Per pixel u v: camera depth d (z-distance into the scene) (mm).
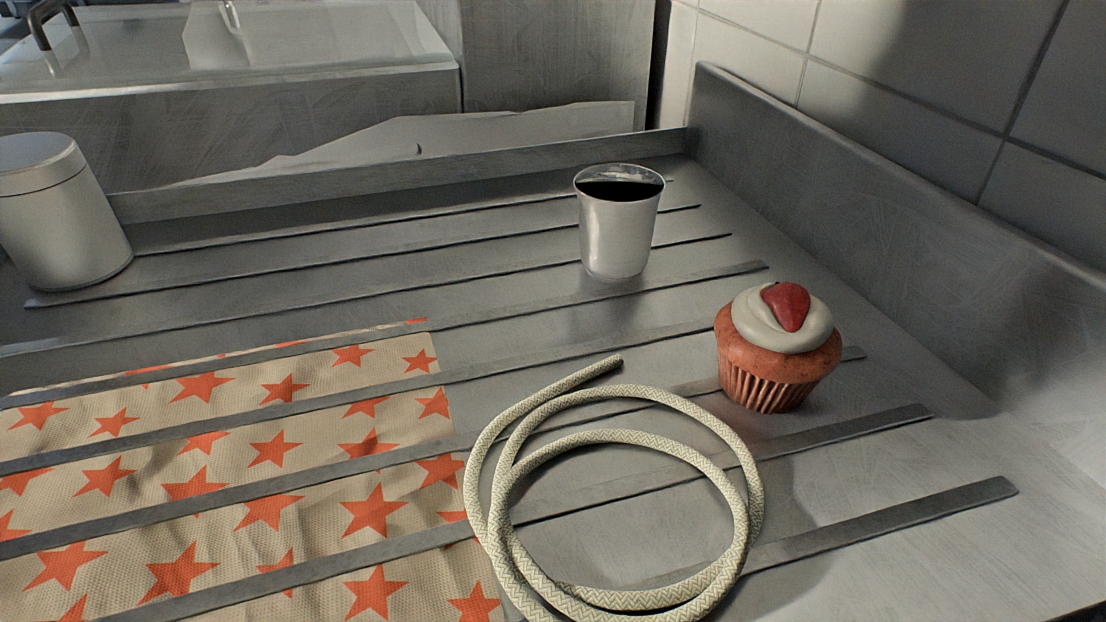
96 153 677
